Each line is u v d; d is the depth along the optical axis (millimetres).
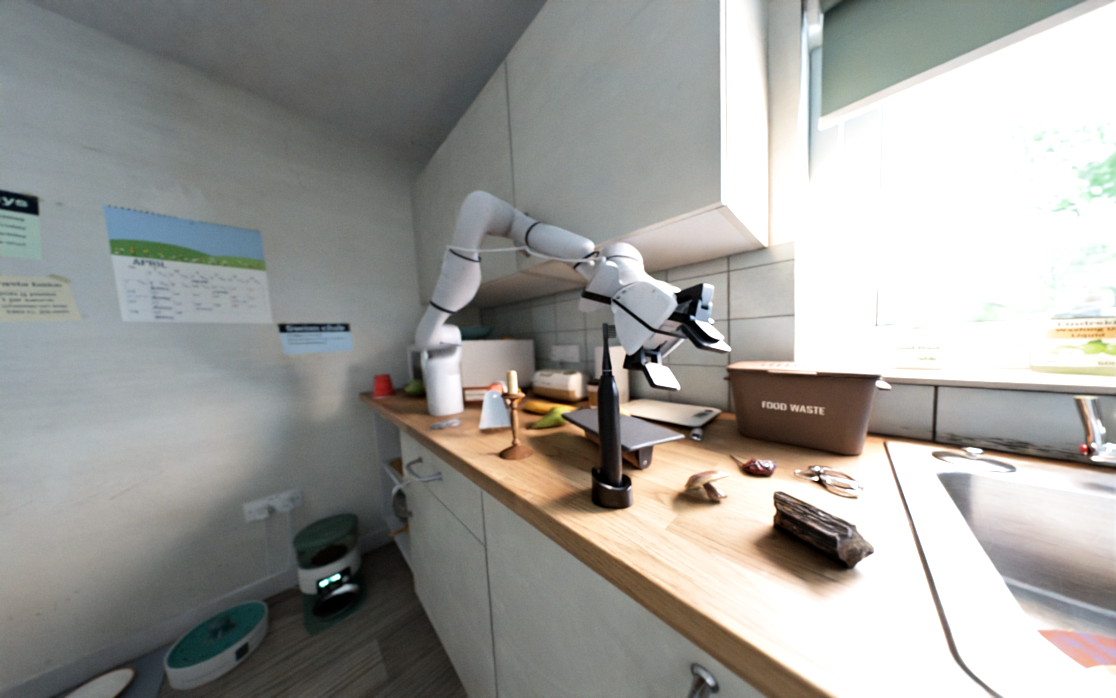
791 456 437
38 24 702
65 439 736
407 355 1305
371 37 794
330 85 935
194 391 880
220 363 916
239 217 939
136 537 812
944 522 274
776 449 466
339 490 1137
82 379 751
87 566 760
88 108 750
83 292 749
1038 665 156
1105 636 286
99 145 762
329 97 980
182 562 870
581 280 897
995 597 196
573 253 506
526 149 693
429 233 1182
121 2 698
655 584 218
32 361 704
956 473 376
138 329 809
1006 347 521
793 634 178
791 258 586
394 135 1165
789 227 590
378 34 787
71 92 733
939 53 470
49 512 723
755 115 519
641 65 467
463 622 589
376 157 1206
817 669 159
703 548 253
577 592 317
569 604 330
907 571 222
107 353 775
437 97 993
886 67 511
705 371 729
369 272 1196
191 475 879
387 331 1246
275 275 1000
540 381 939
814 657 165
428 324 708
